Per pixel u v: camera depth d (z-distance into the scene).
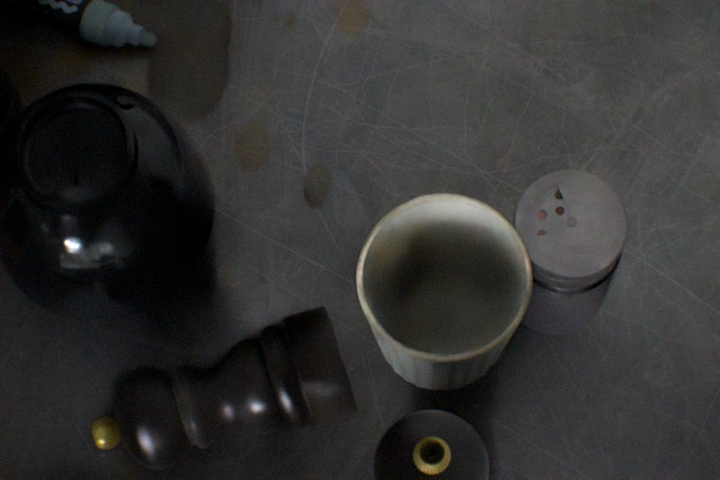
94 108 0.691
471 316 0.744
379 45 0.810
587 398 0.741
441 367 0.670
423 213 0.687
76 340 0.757
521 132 0.791
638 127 0.791
